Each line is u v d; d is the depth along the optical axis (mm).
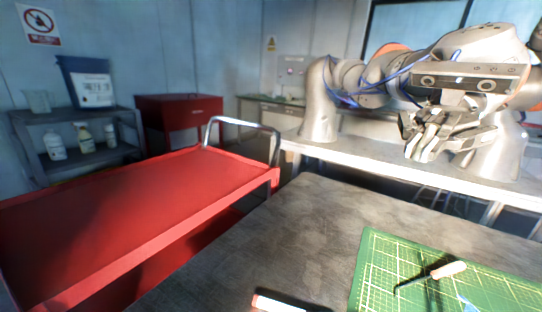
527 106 808
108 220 571
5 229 516
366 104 812
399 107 2770
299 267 431
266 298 350
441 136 294
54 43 1568
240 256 445
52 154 1534
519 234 1908
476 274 444
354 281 407
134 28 1964
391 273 430
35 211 582
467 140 299
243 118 3616
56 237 505
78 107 1577
